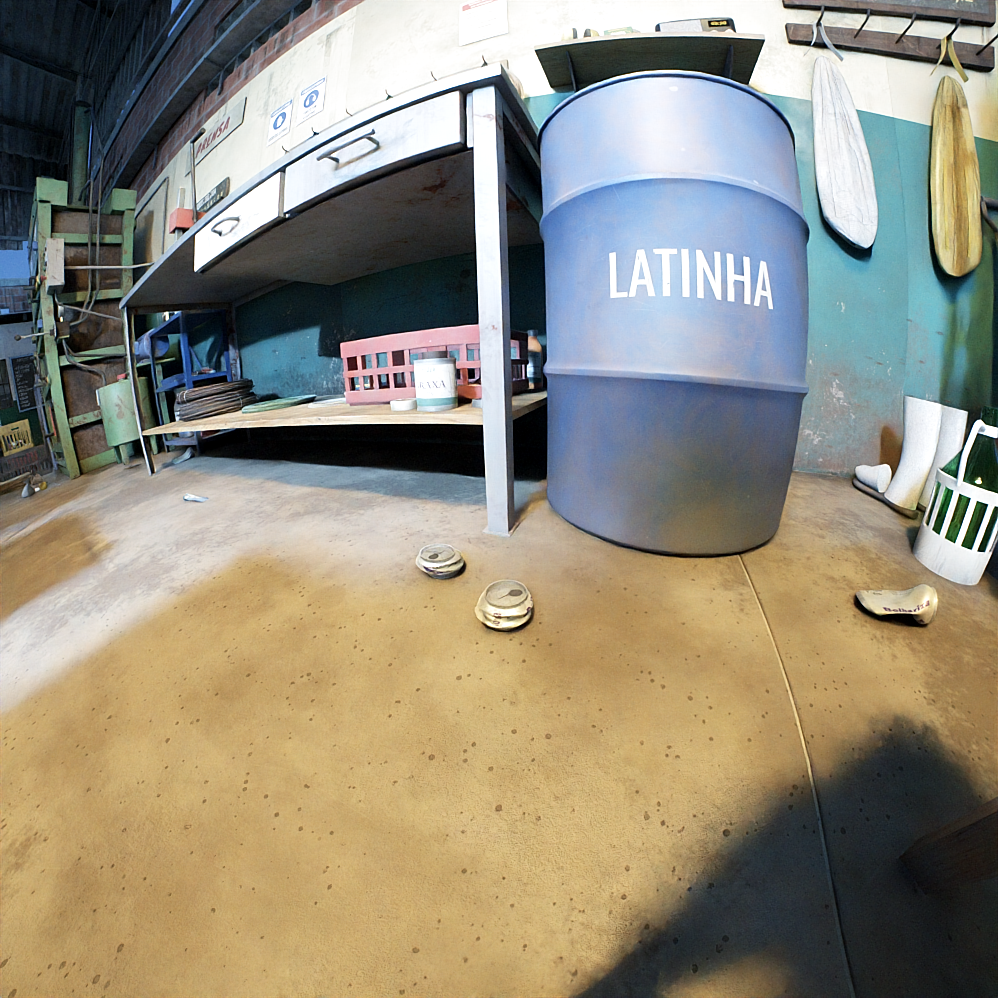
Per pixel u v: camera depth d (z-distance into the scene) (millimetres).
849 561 484
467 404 758
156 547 611
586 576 530
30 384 2578
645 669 351
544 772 251
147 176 1520
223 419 1003
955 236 417
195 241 675
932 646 256
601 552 594
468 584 522
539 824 207
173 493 981
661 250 408
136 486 1105
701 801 203
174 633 375
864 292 699
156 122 1124
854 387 825
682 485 514
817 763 198
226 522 744
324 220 647
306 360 1519
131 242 1425
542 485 917
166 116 1122
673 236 394
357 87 922
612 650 384
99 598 410
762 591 451
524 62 742
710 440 479
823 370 856
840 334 790
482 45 735
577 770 250
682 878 147
